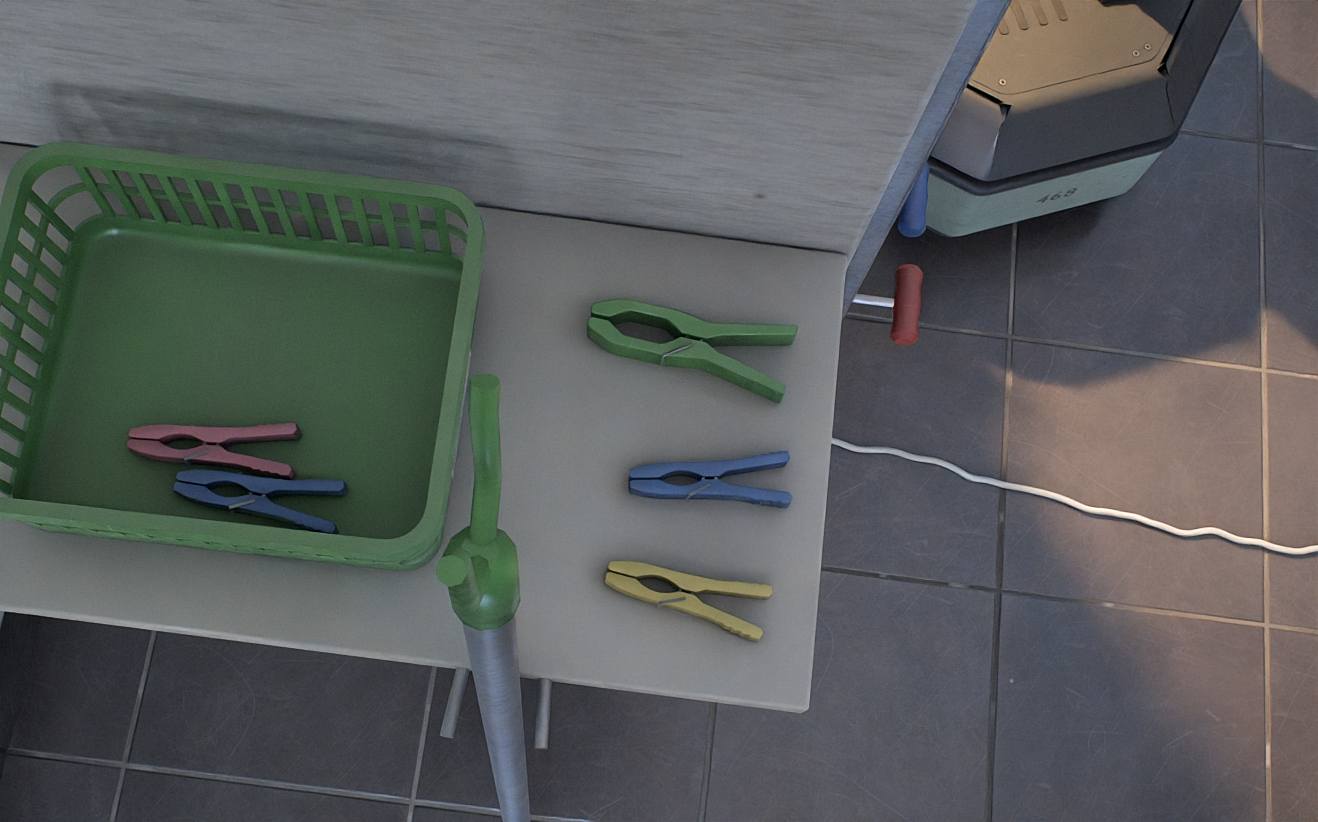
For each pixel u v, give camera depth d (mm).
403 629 604
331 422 627
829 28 490
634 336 649
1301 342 1622
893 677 1486
